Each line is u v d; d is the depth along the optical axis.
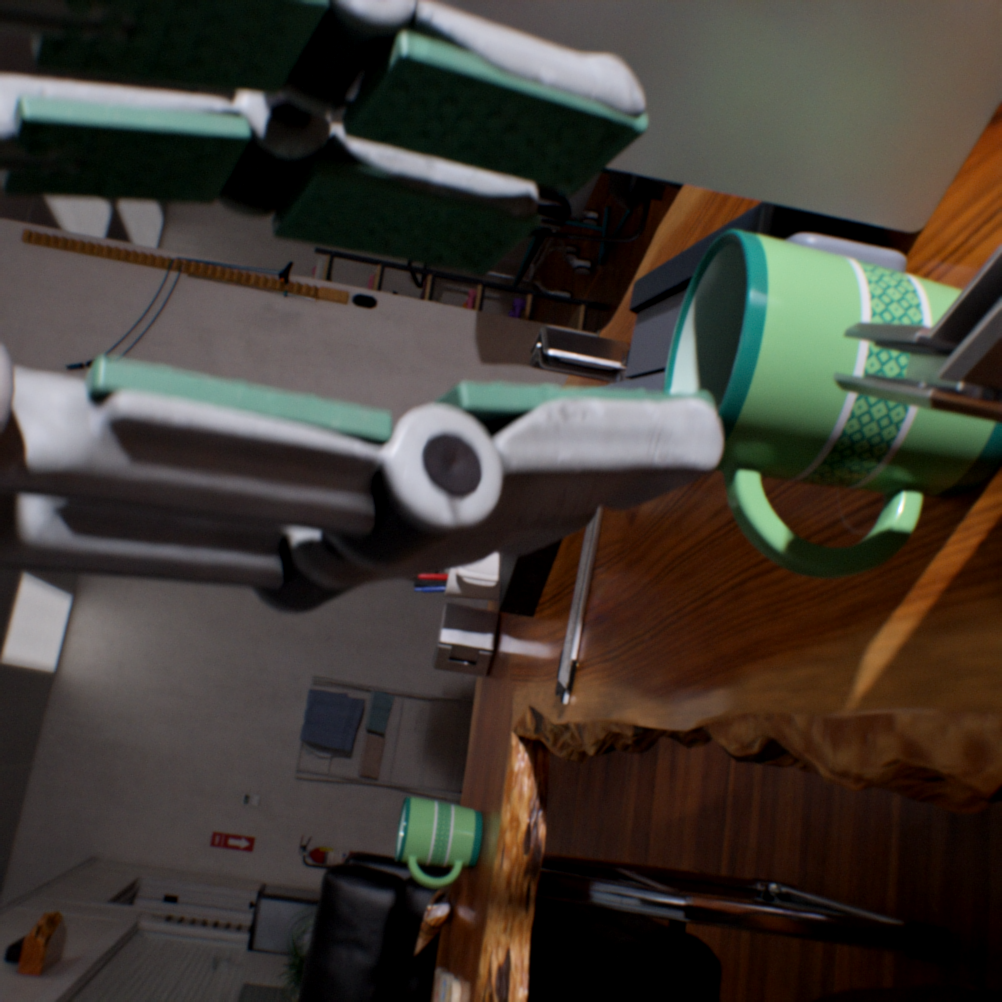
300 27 0.132
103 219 6.317
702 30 0.382
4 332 4.170
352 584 0.140
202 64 0.133
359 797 7.097
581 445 0.131
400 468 0.114
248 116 0.153
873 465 0.354
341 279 7.900
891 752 0.403
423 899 1.899
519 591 1.207
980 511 0.363
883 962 1.675
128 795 6.896
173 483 0.105
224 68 0.135
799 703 0.481
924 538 0.397
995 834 1.452
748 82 0.396
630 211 4.755
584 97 0.151
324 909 1.912
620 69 0.157
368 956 1.873
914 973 1.587
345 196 0.164
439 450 0.116
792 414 0.338
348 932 1.887
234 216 7.891
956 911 1.510
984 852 1.470
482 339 4.450
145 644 7.120
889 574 0.419
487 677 1.552
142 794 6.909
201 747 7.025
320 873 6.956
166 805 6.915
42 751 6.881
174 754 6.991
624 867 2.000
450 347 4.422
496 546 0.163
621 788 3.332
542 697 1.100
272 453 0.109
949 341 0.248
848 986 1.768
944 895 1.545
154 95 0.146
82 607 7.115
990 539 0.355
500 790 1.263
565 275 6.536
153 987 5.181
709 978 1.458
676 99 0.403
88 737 6.939
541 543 0.173
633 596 0.804
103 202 6.259
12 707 6.230
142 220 7.194
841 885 1.849
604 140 0.158
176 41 0.128
